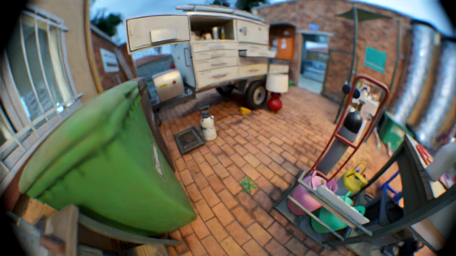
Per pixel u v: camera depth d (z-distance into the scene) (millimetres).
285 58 3239
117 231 153
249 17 1235
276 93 1804
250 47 1352
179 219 534
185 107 2508
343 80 2080
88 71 456
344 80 2051
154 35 554
